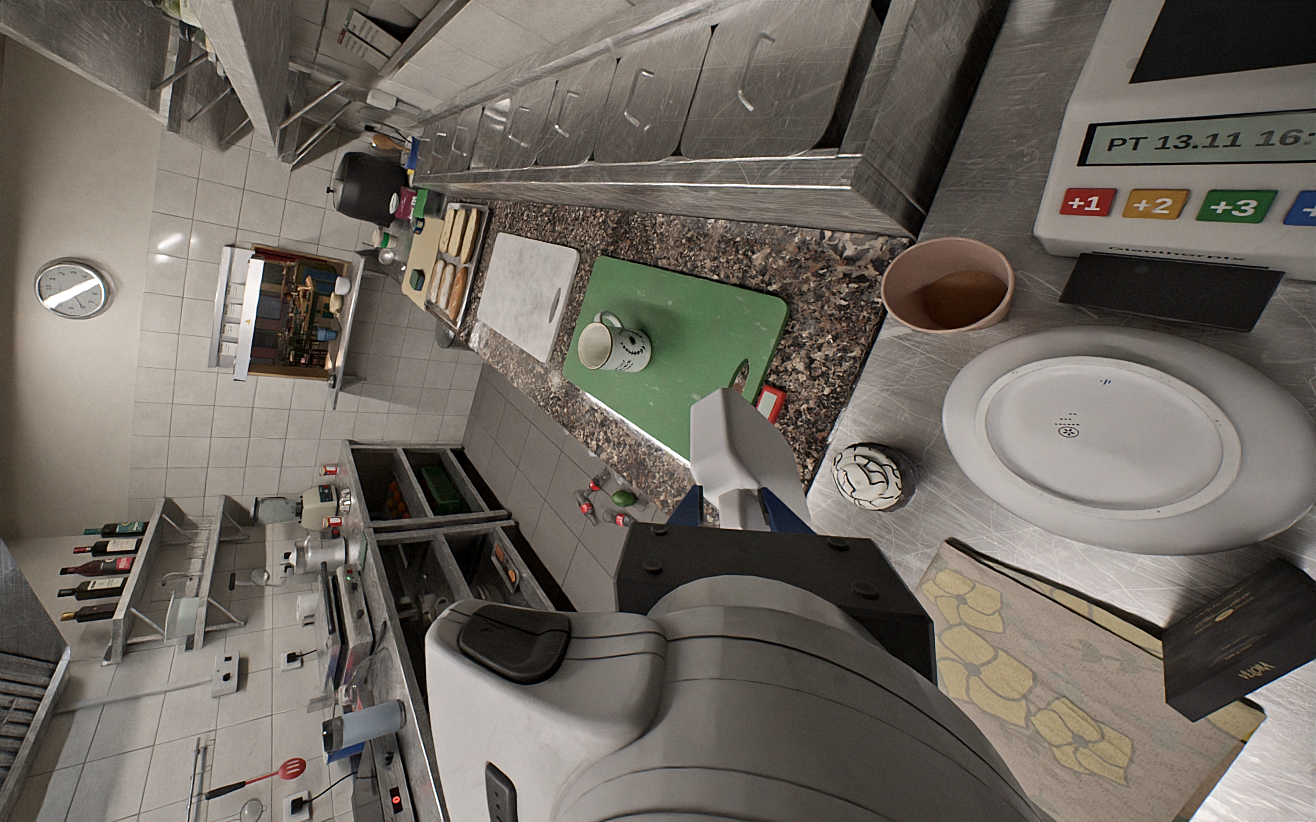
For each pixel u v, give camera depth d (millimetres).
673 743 66
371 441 2771
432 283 1554
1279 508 201
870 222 406
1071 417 258
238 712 1596
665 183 507
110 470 2127
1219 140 205
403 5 691
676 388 627
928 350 376
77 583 1900
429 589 2066
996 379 291
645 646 87
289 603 2123
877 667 74
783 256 525
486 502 2687
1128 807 247
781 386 506
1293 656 162
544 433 2273
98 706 1482
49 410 1936
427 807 1075
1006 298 282
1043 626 290
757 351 528
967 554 329
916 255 340
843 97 369
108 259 1885
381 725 1230
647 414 667
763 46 409
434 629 112
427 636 111
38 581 1853
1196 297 243
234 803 1338
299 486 2632
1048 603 288
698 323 610
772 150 390
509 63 859
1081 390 256
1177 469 221
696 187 474
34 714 1348
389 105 1316
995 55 358
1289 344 227
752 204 476
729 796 55
